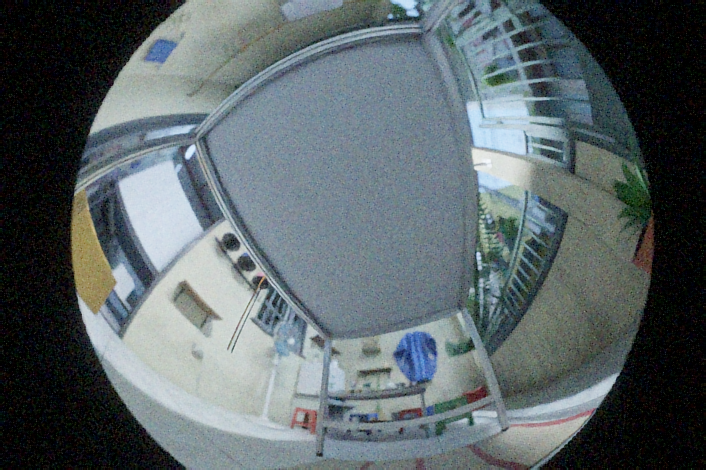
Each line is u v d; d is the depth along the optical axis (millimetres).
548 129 335
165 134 1097
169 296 608
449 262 620
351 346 2767
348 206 501
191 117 880
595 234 201
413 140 402
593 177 164
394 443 492
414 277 654
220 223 1336
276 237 552
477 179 2103
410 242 568
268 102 329
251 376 1011
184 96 651
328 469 151
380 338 2754
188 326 679
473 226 506
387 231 545
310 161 430
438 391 1587
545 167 403
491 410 569
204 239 1104
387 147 414
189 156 2035
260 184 454
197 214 2810
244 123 350
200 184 2458
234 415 487
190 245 930
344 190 476
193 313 776
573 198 283
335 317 796
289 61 249
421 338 2450
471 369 1655
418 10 735
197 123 1067
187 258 876
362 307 749
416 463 169
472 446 160
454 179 454
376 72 303
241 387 830
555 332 413
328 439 603
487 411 602
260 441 248
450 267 634
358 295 703
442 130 382
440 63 253
